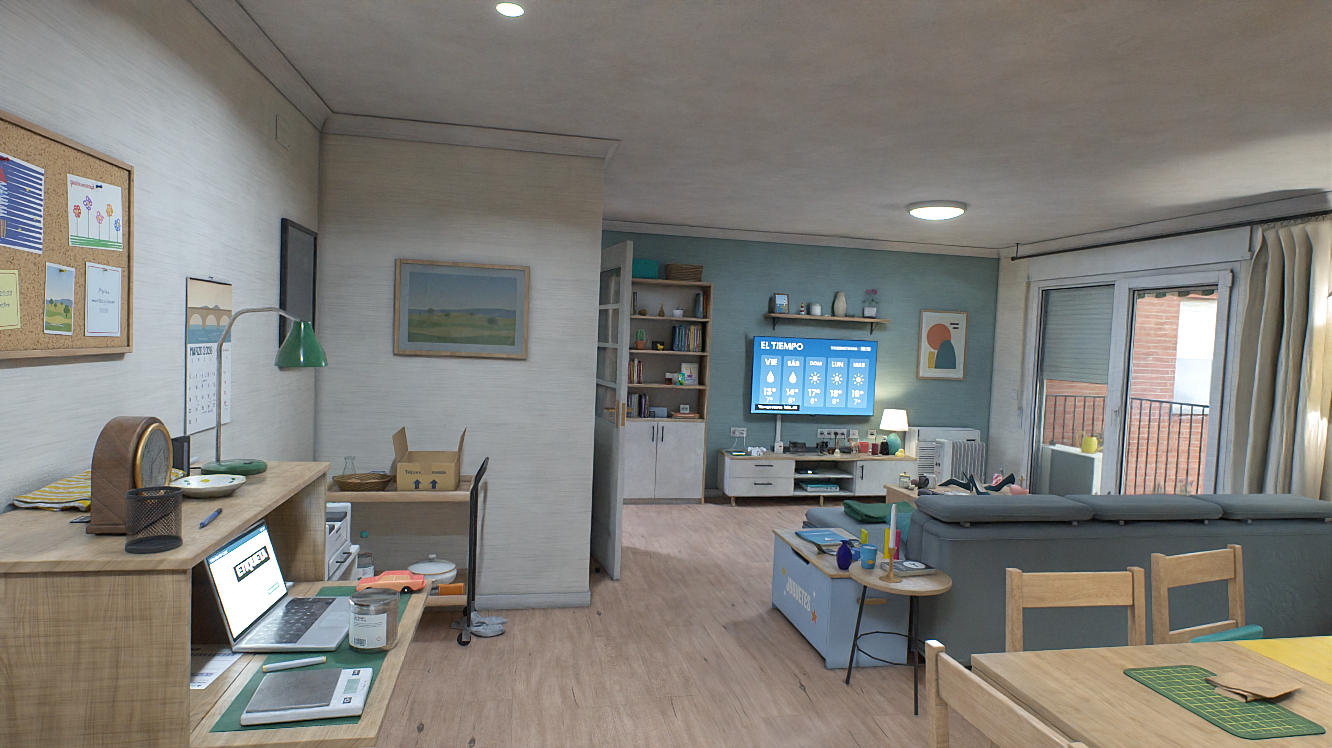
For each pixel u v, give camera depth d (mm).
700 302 6505
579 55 2677
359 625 1632
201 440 2347
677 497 6474
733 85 2924
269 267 2923
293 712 1340
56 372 1602
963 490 5476
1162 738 1398
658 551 5040
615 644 3492
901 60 2598
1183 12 2151
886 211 5504
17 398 1480
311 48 2719
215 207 2396
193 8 2194
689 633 3660
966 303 7274
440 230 3720
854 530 4184
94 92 1708
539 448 3879
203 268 2321
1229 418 4901
